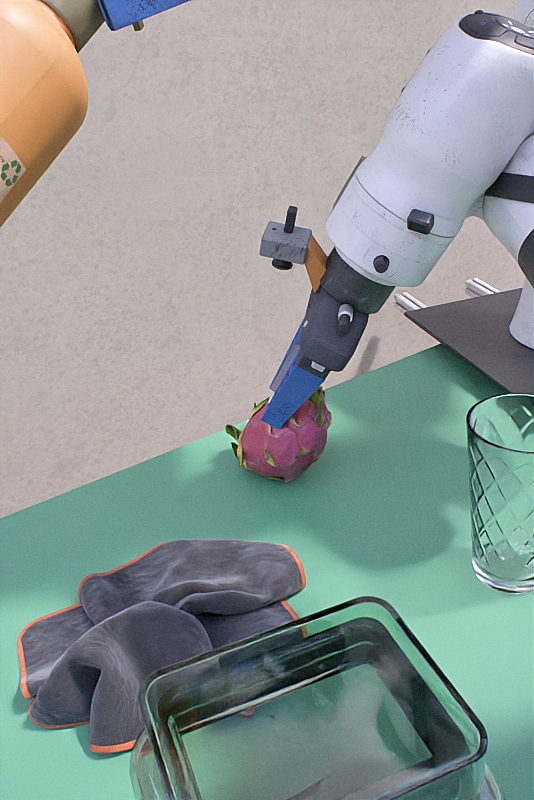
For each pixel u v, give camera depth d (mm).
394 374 867
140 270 818
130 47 721
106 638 475
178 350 886
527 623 526
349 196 526
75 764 455
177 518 660
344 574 582
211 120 797
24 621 564
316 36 828
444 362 884
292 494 678
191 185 813
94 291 797
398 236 509
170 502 681
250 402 981
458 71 454
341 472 703
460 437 740
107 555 623
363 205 513
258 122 829
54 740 471
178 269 844
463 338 877
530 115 468
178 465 734
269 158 855
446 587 562
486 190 528
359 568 587
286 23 802
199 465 731
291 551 586
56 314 783
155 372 880
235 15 767
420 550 600
